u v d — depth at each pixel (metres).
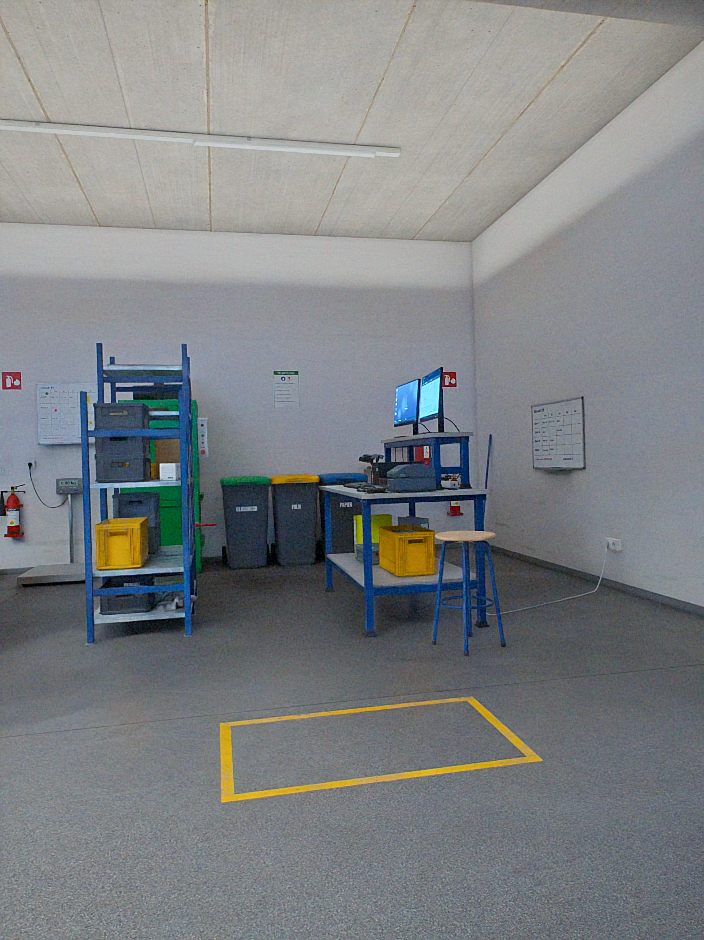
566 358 5.714
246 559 6.570
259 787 2.139
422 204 6.519
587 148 5.311
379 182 5.974
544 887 1.606
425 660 3.432
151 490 6.283
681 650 3.483
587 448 5.434
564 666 3.272
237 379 7.157
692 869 1.661
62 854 1.802
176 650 3.752
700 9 3.303
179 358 7.033
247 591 5.423
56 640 4.050
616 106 4.790
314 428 7.328
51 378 6.775
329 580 5.321
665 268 4.445
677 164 4.305
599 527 5.297
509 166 5.723
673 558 4.450
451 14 3.747
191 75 4.260
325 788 2.119
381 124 4.945
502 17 3.785
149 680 3.240
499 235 6.957
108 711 2.845
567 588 5.175
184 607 4.227
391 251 7.509
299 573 6.227
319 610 4.654
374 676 3.201
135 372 4.947
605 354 5.148
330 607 4.740
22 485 6.631
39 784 2.206
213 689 3.083
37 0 3.547
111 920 1.535
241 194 6.150
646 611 4.356
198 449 6.430
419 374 7.576
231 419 7.144
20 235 6.717
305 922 1.508
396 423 5.273
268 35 3.882
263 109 4.687
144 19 3.717
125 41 3.904
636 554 4.841
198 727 2.642
